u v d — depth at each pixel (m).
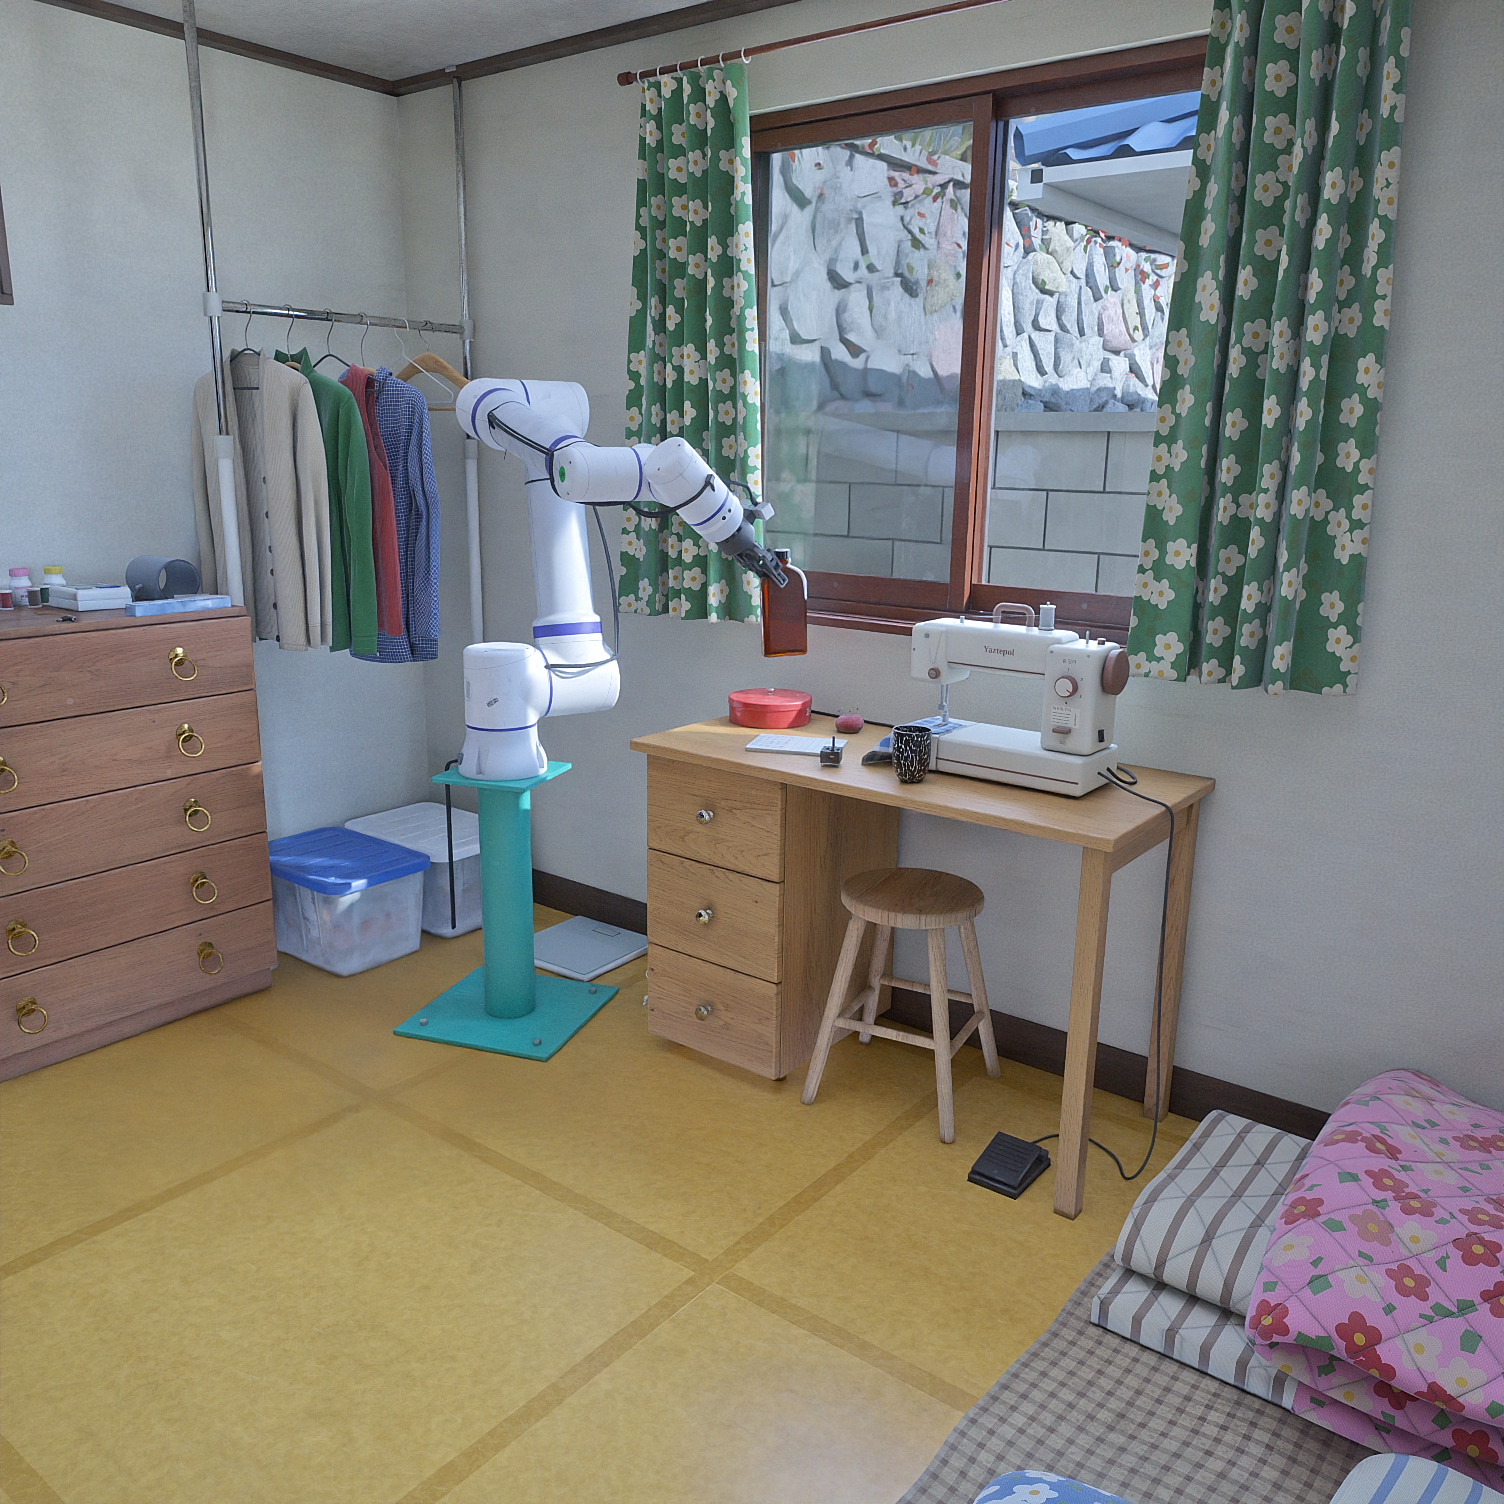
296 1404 1.790
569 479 2.317
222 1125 2.510
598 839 3.535
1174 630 2.312
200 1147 2.432
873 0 2.584
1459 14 1.986
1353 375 2.098
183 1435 1.731
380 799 3.829
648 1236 2.181
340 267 3.445
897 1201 2.294
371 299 3.536
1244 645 2.241
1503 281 2.014
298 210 3.323
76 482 2.989
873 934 2.869
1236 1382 1.836
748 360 2.829
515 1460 1.698
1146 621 2.354
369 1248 2.137
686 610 3.026
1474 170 2.011
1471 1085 2.256
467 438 3.501
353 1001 3.070
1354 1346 1.640
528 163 3.242
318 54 3.191
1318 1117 2.429
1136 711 2.512
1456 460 2.098
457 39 3.053
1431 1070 2.293
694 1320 1.975
